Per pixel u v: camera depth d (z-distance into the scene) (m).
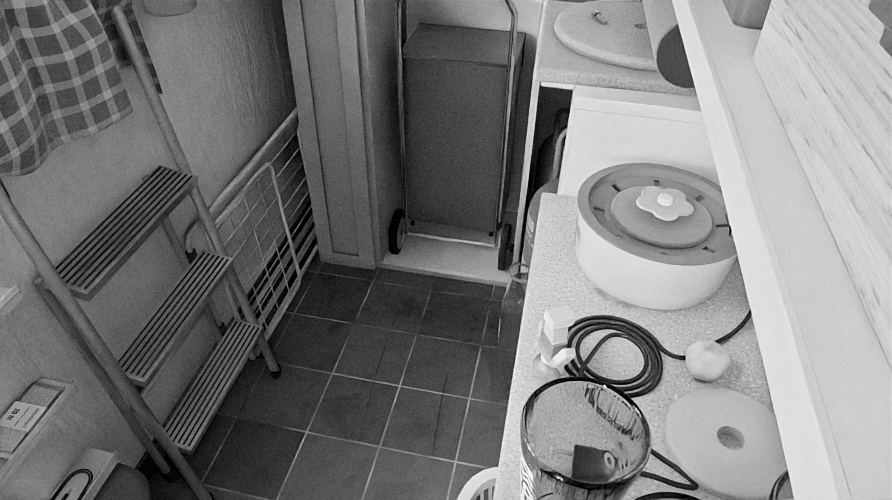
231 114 1.647
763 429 0.564
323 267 2.100
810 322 0.159
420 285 2.040
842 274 0.174
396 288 2.027
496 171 1.885
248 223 1.837
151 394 1.461
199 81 1.475
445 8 1.904
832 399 0.139
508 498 0.526
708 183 0.763
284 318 1.912
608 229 0.708
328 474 1.507
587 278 0.746
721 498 0.523
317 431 1.601
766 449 0.548
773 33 0.263
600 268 0.709
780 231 0.189
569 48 0.874
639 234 0.692
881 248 0.156
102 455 1.233
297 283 1.982
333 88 1.691
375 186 1.890
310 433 1.596
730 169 0.229
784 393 0.153
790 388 0.150
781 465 0.535
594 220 0.698
